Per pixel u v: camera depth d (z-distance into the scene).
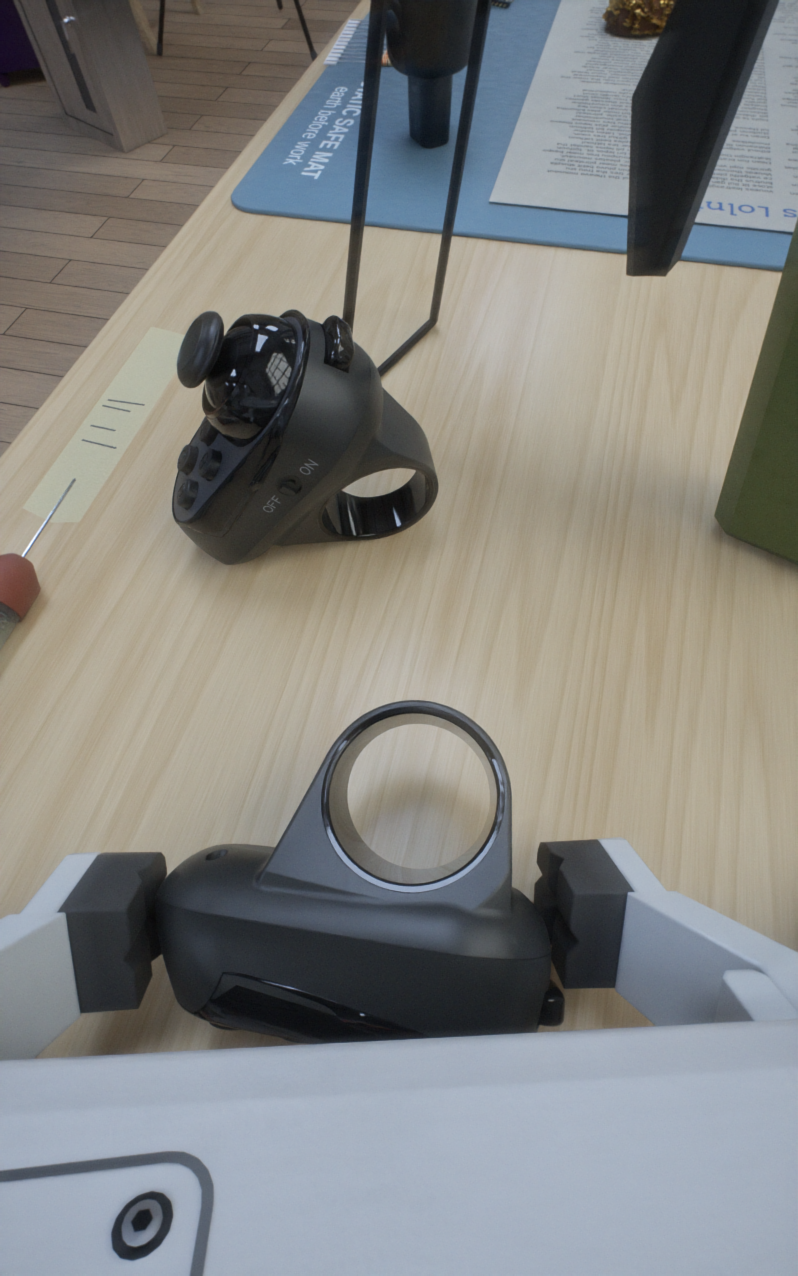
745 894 0.115
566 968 0.094
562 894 0.095
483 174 0.245
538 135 0.258
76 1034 0.106
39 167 1.942
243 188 0.244
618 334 0.196
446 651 0.141
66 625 0.148
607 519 0.159
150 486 0.169
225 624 0.147
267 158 0.256
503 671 0.139
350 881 0.087
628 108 0.268
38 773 0.130
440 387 0.186
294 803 0.125
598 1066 0.053
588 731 0.131
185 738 0.133
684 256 0.214
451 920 0.083
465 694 0.136
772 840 0.119
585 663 0.139
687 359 0.190
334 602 0.149
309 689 0.138
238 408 0.111
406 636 0.144
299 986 0.082
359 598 0.149
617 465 0.169
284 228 0.233
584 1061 0.054
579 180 0.239
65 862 0.095
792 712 0.132
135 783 0.128
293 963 0.083
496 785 0.095
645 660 0.139
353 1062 0.053
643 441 0.173
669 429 0.175
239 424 0.114
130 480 0.170
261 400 0.110
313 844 0.090
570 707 0.134
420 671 0.139
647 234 0.117
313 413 0.113
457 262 0.219
